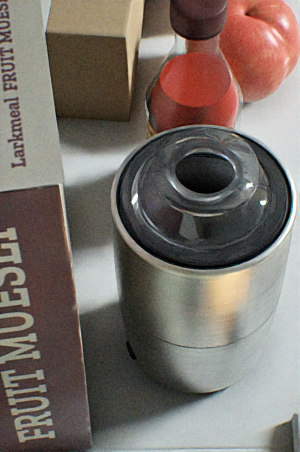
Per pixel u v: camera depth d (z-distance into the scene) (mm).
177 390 727
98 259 789
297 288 774
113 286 777
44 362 603
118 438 716
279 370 741
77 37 780
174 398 730
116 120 852
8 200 478
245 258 597
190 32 664
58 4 793
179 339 656
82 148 842
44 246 511
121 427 720
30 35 520
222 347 665
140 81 877
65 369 613
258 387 734
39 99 499
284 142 843
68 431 683
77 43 785
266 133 847
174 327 645
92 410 726
